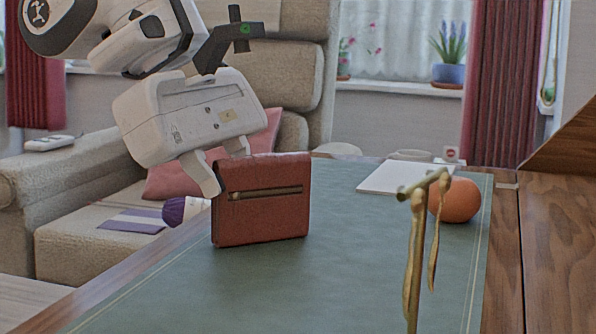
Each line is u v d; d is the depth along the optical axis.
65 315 0.535
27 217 1.636
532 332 0.535
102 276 0.619
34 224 1.661
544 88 2.167
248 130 0.746
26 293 0.876
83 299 0.567
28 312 0.821
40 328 0.509
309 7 1.911
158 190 1.888
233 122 0.726
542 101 2.363
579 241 0.770
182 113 0.659
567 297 0.607
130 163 2.093
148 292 0.589
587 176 1.112
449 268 0.673
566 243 0.761
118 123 0.635
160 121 0.620
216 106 0.712
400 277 0.646
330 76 2.022
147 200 1.908
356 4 3.820
